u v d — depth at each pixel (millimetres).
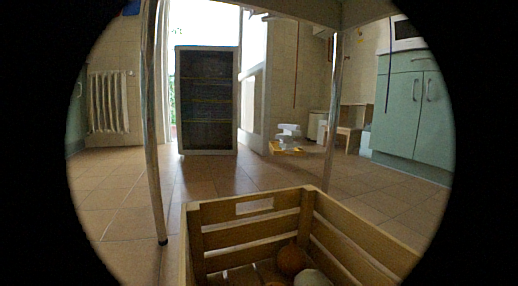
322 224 375
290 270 352
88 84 1382
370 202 731
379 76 1185
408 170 1085
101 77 1331
